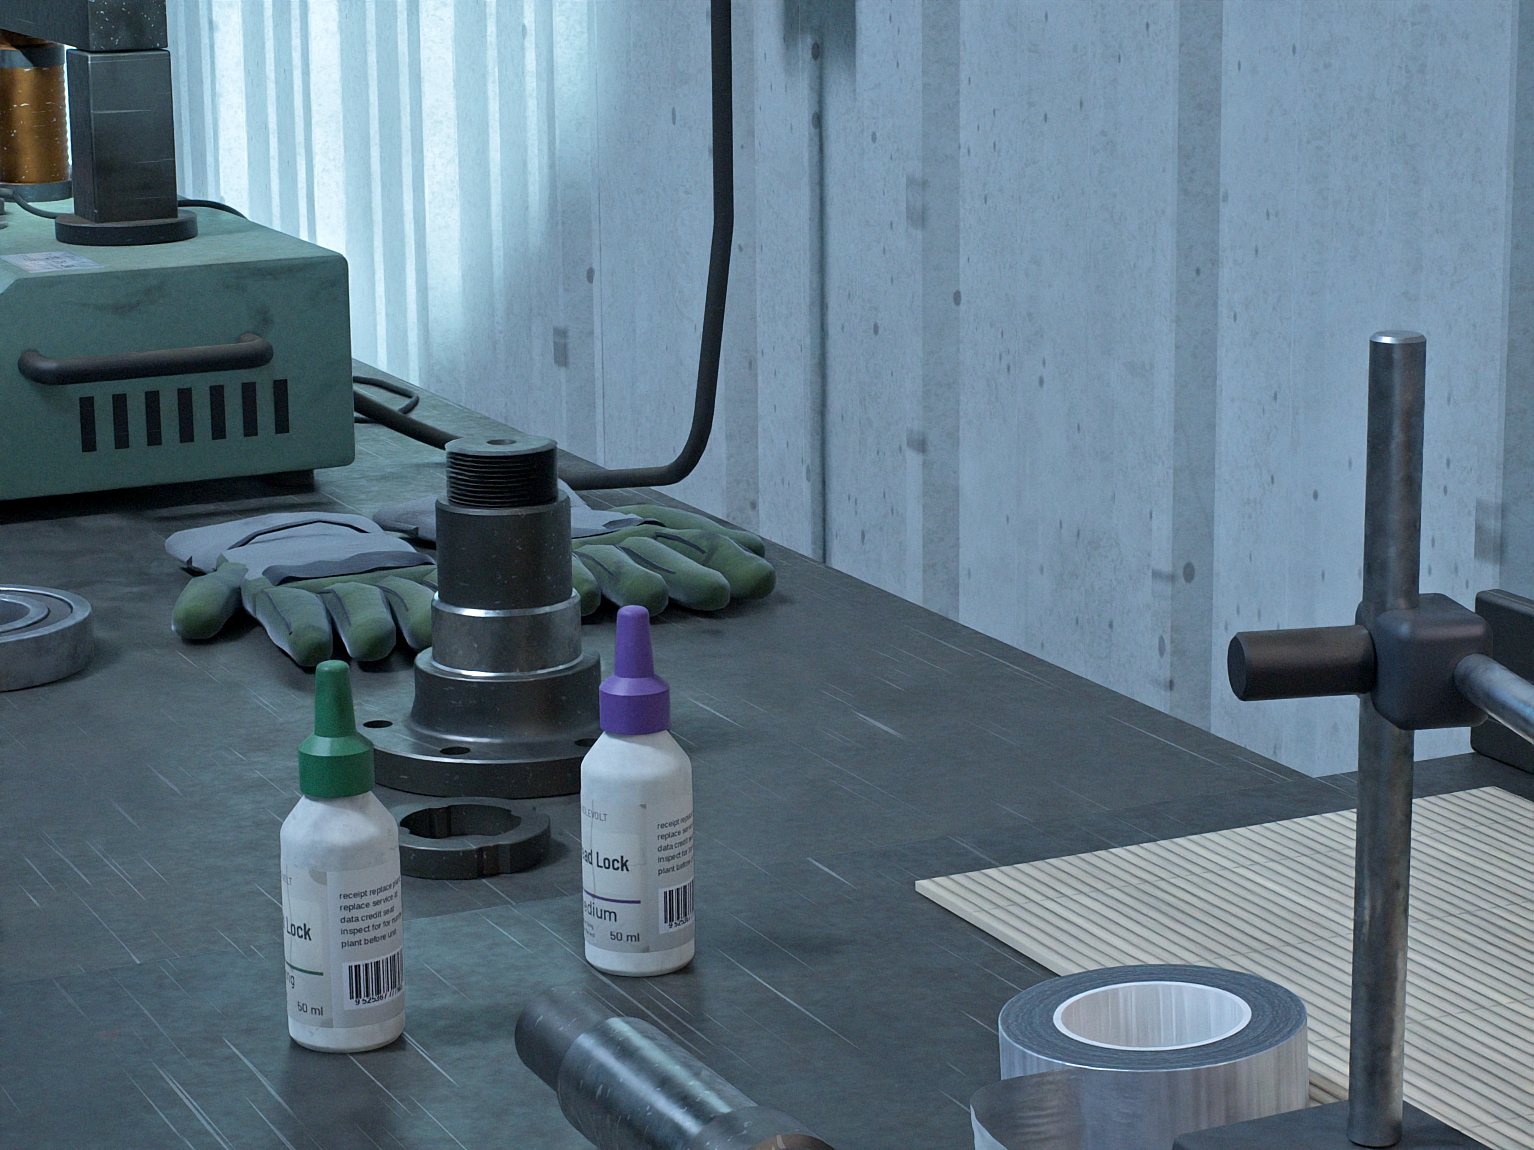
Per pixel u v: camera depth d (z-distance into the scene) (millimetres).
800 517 1906
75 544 1830
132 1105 956
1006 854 1167
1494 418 1314
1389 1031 769
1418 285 1379
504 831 1323
